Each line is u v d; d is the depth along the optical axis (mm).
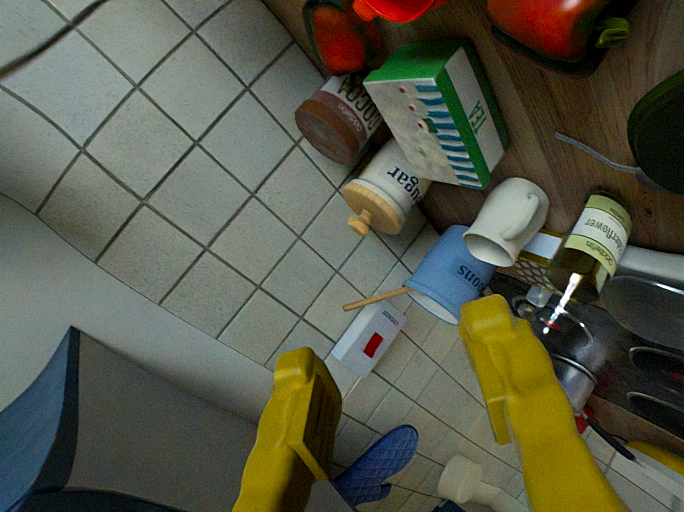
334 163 607
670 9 221
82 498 241
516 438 88
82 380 369
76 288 457
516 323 119
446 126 360
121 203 459
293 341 651
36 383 422
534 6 197
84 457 268
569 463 72
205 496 349
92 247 451
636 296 393
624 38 178
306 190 593
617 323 577
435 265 650
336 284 671
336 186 621
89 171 428
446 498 991
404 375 834
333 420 137
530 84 332
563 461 73
